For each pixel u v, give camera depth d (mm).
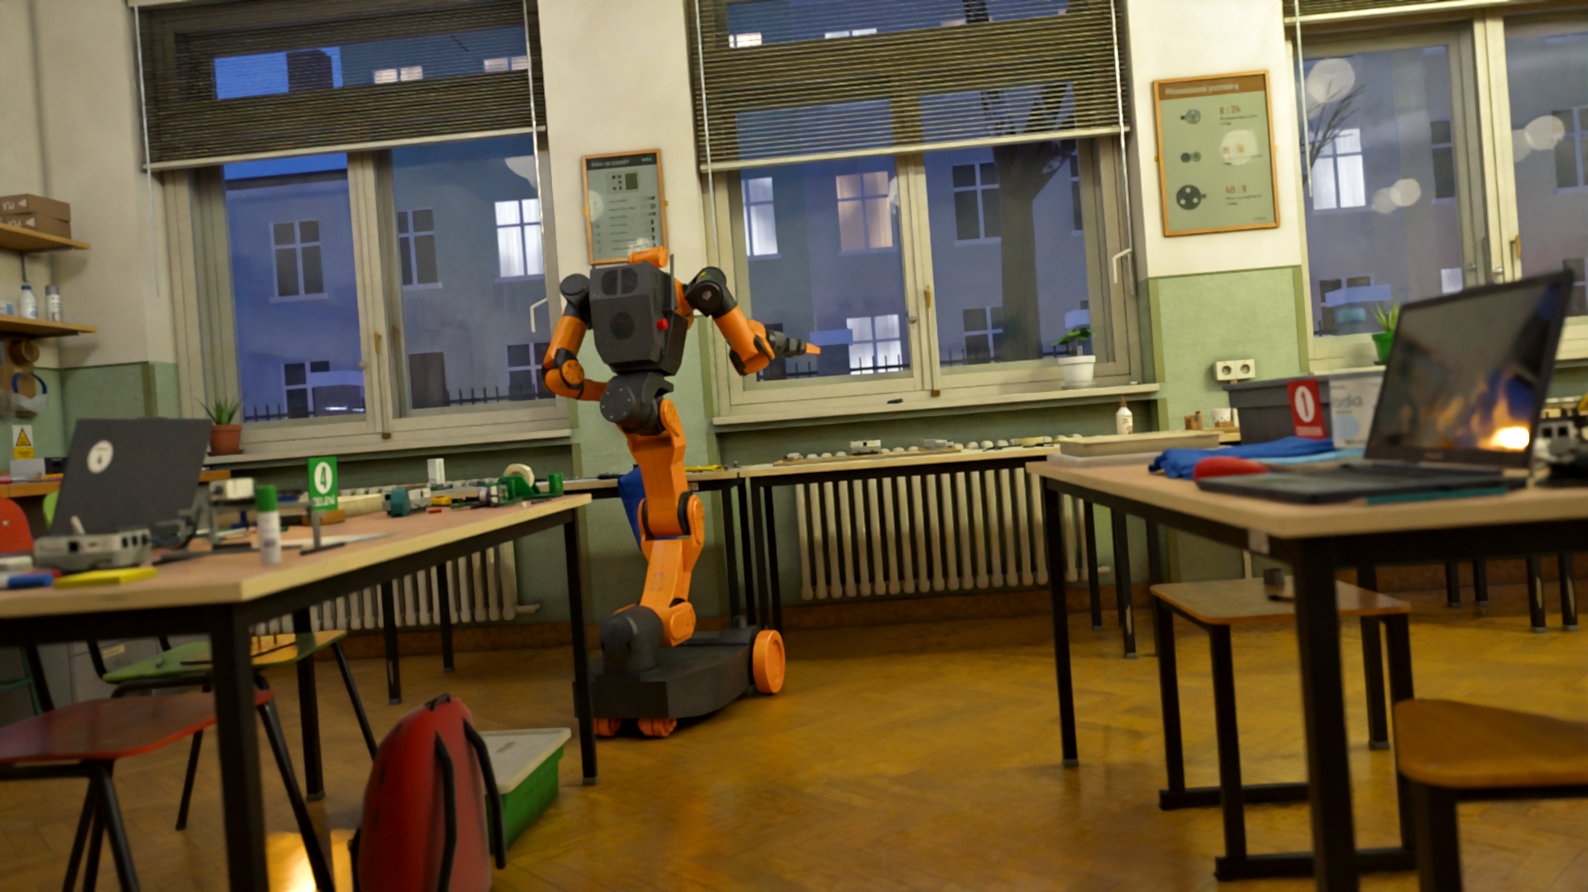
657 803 2570
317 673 4531
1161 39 4447
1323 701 1096
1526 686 2989
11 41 4617
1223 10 4430
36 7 4744
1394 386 1407
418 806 1894
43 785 3135
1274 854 1934
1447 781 1068
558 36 4602
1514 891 1803
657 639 3217
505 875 2202
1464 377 1262
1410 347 1392
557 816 2533
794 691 3578
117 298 4731
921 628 4504
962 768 2656
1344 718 1095
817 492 4555
